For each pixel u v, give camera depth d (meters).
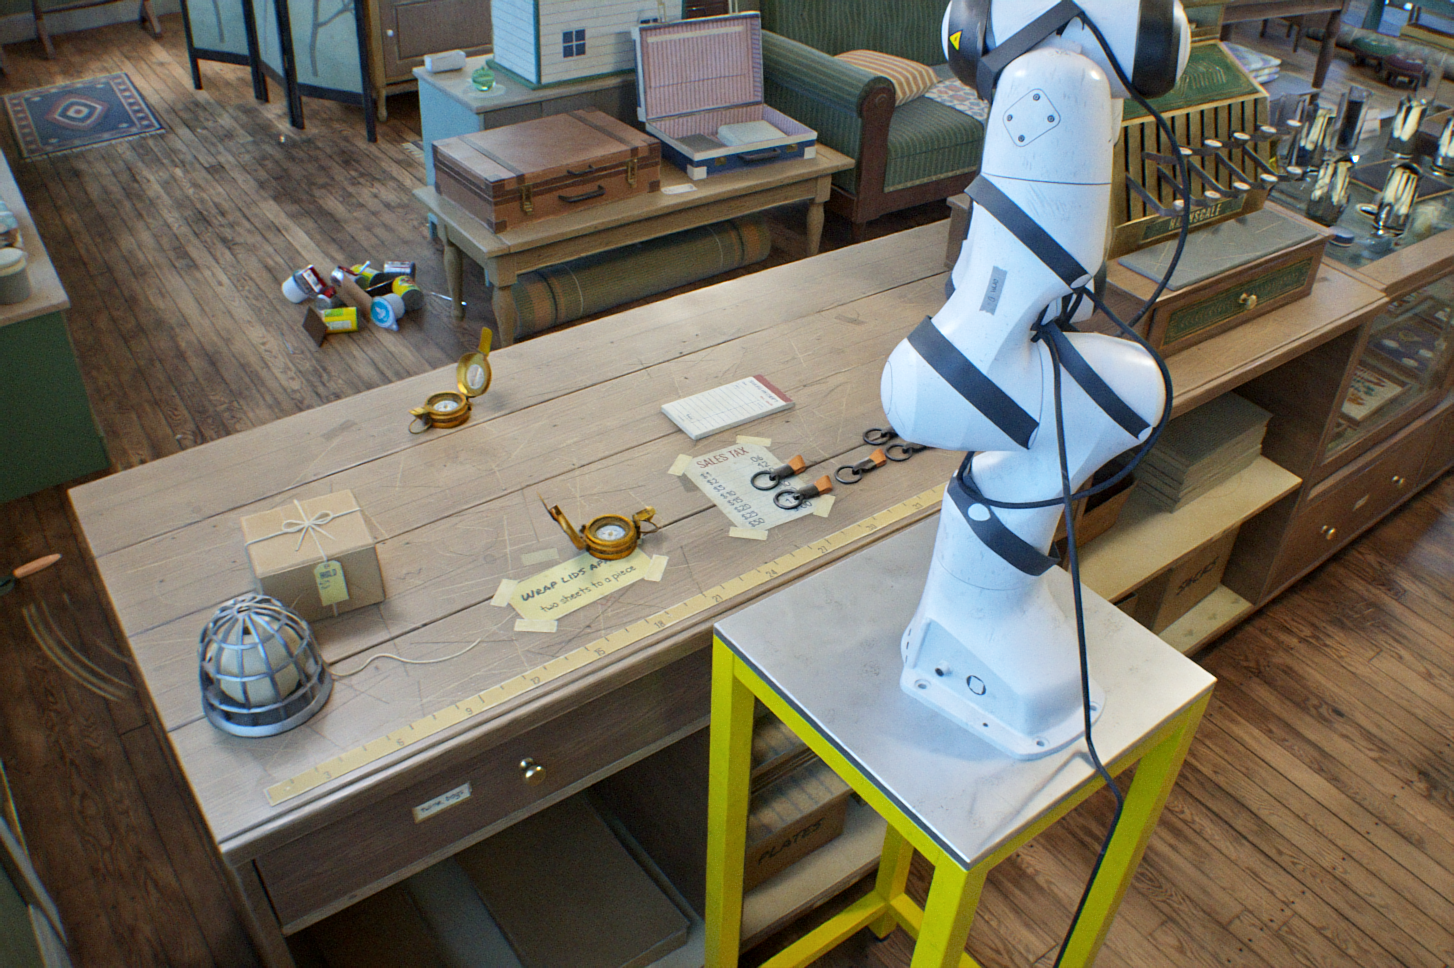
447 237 3.431
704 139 3.742
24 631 2.430
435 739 1.153
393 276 3.782
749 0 4.107
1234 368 1.867
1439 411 2.848
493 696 1.204
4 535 2.678
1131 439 1.054
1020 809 1.102
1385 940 2.050
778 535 1.448
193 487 1.442
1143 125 1.801
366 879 1.215
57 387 2.730
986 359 1.002
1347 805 2.310
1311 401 2.339
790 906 1.937
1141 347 1.057
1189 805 2.295
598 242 3.378
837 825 2.030
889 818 1.136
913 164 3.998
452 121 3.643
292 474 1.478
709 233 3.871
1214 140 1.881
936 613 1.181
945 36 1.042
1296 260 1.989
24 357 2.639
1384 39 7.198
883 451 1.607
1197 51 1.978
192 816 2.096
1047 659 1.155
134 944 1.869
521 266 3.254
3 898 1.568
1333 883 2.152
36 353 2.654
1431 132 2.840
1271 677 2.602
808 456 1.585
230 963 1.864
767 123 3.838
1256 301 1.965
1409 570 2.947
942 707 1.190
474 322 3.630
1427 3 7.178
